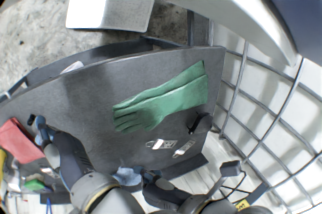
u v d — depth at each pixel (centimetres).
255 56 39.2
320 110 18.9
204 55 31.5
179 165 63.7
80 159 12.2
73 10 51.8
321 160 16.1
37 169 29.8
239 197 49.0
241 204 24.3
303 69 22.4
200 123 40.9
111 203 7.9
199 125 41.4
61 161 10.3
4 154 17.5
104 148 37.4
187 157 65.8
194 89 35.3
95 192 8.7
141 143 42.8
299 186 23.2
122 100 30.2
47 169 31.2
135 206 9.7
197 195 15.4
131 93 30.1
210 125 44.6
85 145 33.5
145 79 29.4
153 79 30.2
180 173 59.8
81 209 7.4
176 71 31.4
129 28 76.9
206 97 39.3
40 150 24.6
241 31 7.6
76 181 9.6
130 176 47.5
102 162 41.3
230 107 58.2
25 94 17.5
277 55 8.9
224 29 47.6
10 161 21.1
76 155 12.1
